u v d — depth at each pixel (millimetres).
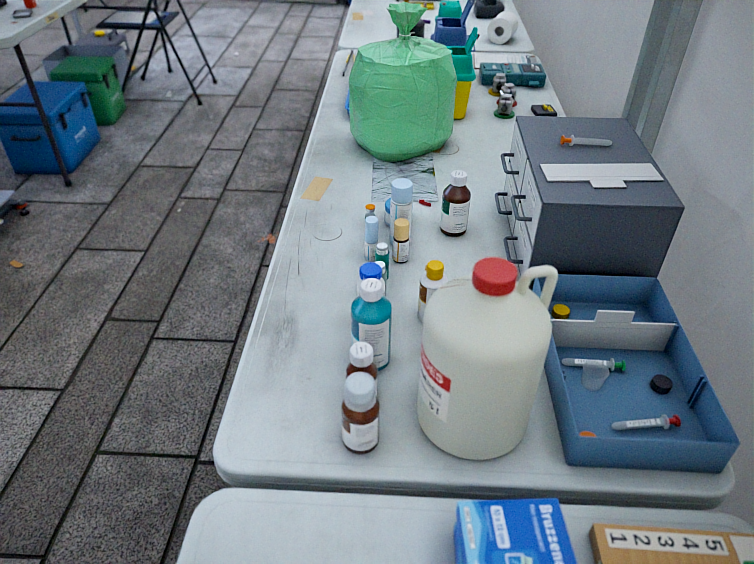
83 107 3083
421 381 845
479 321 734
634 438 883
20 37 2404
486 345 724
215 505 800
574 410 923
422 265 1213
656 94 1306
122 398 1884
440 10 2030
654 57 1362
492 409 778
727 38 1113
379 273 986
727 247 1095
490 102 1863
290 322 1079
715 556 725
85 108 3104
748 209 1035
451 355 742
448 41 1748
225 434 889
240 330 2127
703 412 894
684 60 1291
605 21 1857
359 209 1376
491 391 755
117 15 3546
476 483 831
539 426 904
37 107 2627
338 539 765
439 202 1402
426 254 1242
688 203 1239
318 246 1262
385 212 1308
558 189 1051
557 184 1065
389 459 857
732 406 1063
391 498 810
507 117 1766
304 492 817
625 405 931
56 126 2834
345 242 1274
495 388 751
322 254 1240
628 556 724
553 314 1085
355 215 1356
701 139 1195
